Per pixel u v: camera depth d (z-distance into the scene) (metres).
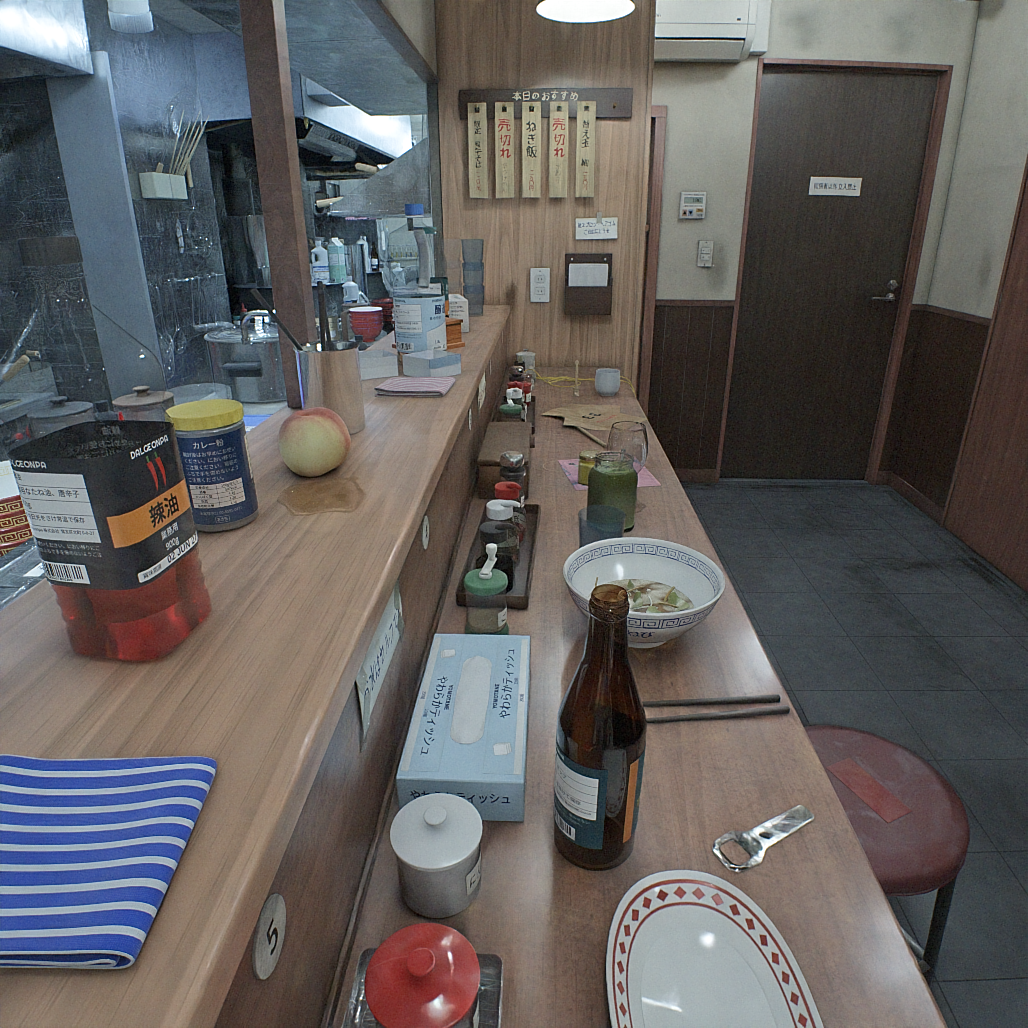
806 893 0.523
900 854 0.857
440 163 2.287
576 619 0.909
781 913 0.508
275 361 1.660
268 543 0.610
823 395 3.500
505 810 0.591
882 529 3.082
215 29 3.298
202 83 3.453
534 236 2.349
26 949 0.245
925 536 3.007
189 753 0.363
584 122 2.170
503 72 2.145
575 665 0.814
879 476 3.594
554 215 2.318
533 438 1.408
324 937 0.439
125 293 2.705
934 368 3.165
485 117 2.178
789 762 0.659
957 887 1.378
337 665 0.439
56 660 0.442
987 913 1.316
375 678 0.568
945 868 0.848
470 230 2.351
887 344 3.376
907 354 3.329
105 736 0.375
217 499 0.617
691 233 3.156
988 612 2.400
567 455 1.552
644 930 0.487
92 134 2.461
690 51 2.717
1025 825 1.518
